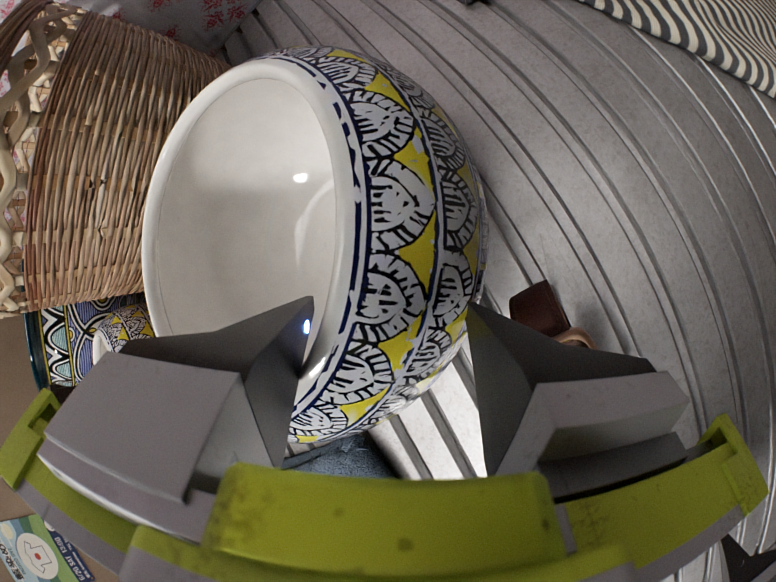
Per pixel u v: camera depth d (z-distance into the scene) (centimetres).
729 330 11.7
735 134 9.8
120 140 14.7
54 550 39.1
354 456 22.5
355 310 9.1
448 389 21.2
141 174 17.1
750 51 5.7
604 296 17.0
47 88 17.0
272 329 8.1
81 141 12.1
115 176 15.3
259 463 6.3
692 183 12.4
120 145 14.8
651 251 14.5
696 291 13.0
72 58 9.3
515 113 17.6
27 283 12.6
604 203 15.6
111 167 14.8
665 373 5.4
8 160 7.7
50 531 43.0
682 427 13.3
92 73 11.1
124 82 13.5
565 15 14.9
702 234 12.5
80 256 15.7
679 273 13.5
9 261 18.7
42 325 24.1
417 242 9.2
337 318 9.1
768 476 7.7
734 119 9.5
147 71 15.0
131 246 19.3
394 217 8.9
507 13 17.0
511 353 7.1
